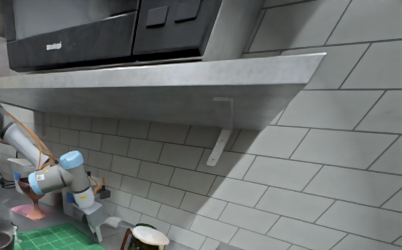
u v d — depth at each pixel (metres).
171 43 0.243
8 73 0.966
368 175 0.410
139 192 0.774
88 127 0.800
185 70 0.243
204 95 0.276
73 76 0.343
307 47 0.393
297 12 0.383
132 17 0.257
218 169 0.574
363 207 0.432
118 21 0.269
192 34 0.228
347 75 0.377
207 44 0.243
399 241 0.420
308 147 0.446
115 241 0.692
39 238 0.627
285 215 0.521
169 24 0.237
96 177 0.883
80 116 0.803
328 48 0.378
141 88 0.291
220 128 0.532
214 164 0.571
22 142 0.487
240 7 0.277
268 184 0.517
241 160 0.532
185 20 0.226
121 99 0.385
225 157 0.552
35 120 0.983
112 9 0.268
